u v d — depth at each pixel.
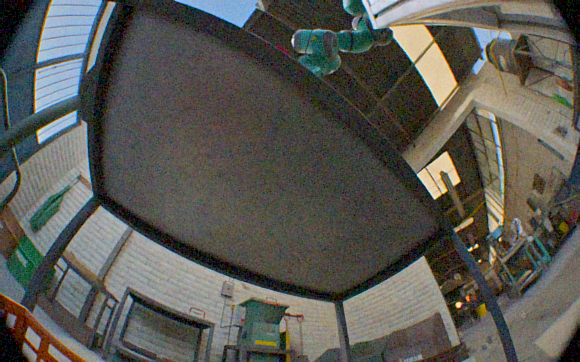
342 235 0.584
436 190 6.323
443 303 1.510
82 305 0.684
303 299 2.832
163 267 1.808
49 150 0.772
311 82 0.288
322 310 2.852
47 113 0.133
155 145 0.380
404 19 0.148
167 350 1.081
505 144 2.376
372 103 2.833
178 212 0.516
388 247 0.649
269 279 0.765
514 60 0.775
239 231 0.563
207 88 0.316
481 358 0.334
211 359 1.301
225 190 0.468
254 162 0.422
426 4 0.083
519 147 1.839
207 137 0.380
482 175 5.024
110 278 1.179
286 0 1.688
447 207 6.971
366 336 2.105
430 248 0.627
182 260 2.066
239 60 0.289
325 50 0.486
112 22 0.142
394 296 2.193
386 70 2.455
